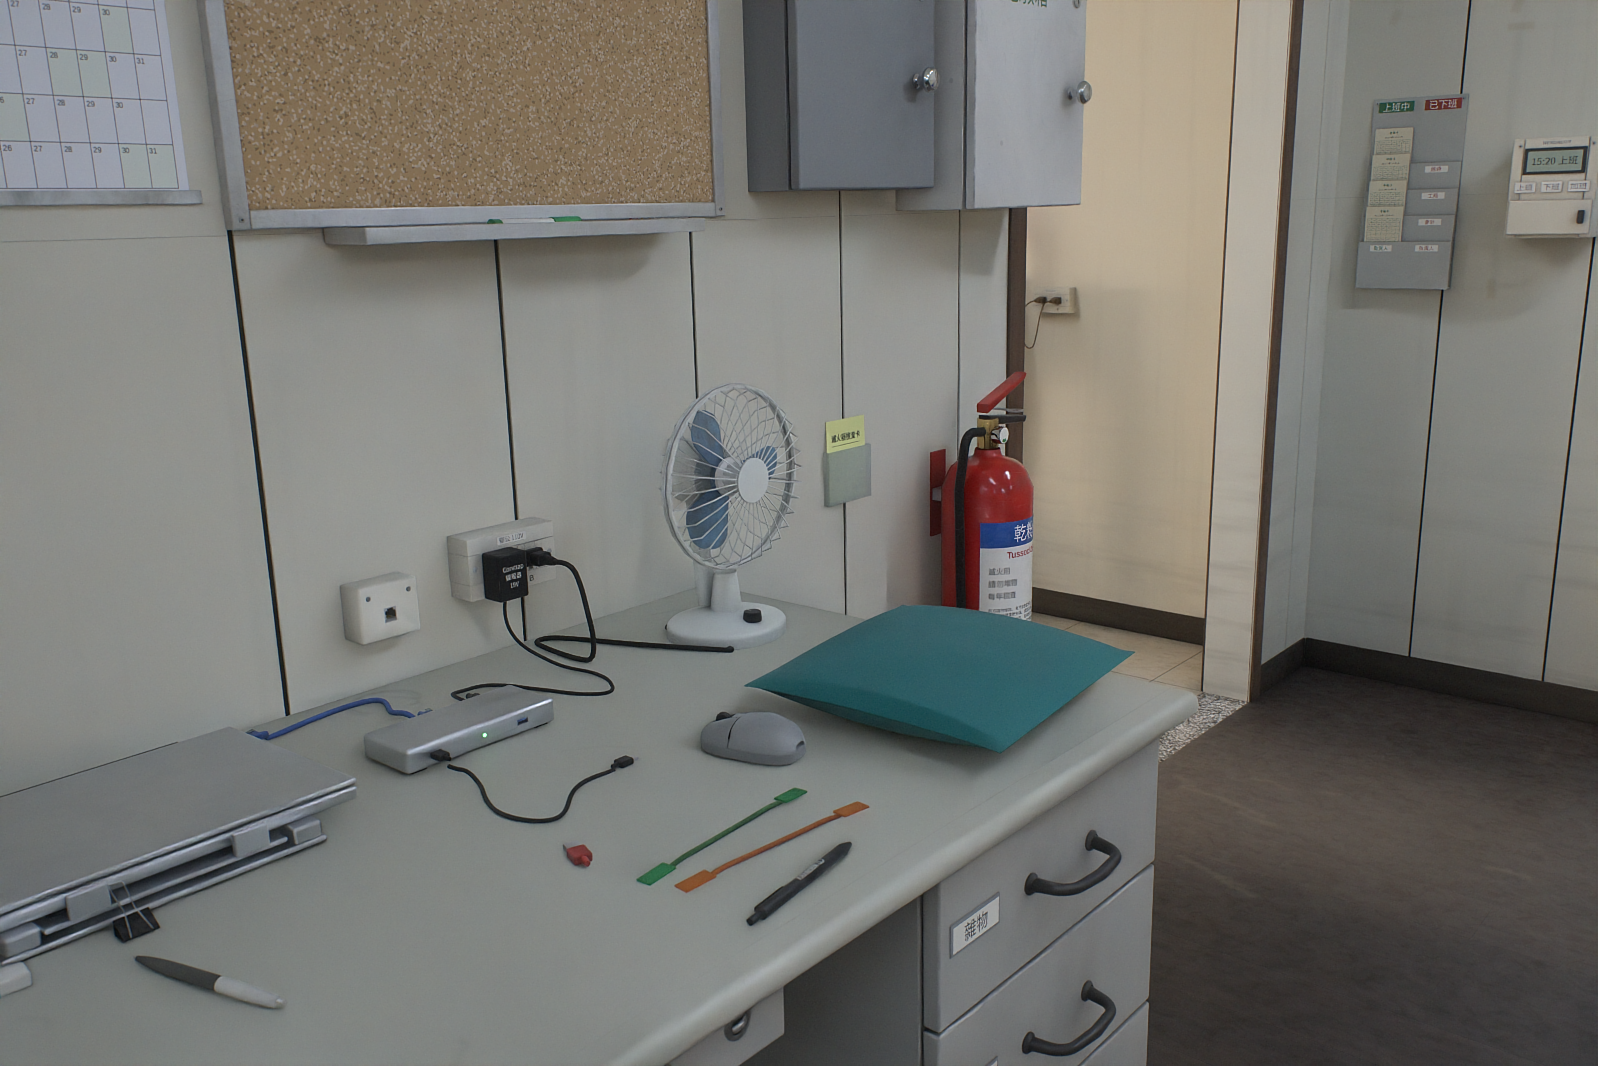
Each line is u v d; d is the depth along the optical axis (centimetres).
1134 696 138.7
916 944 114.2
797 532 197.4
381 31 135.6
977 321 225.4
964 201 197.0
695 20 167.0
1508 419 322.5
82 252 118.5
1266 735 320.0
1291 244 321.3
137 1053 83.5
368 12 134.2
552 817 113.2
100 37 117.0
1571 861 257.8
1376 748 311.3
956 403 224.0
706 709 137.7
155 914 100.0
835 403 200.0
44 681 121.0
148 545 126.2
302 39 129.5
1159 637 392.4
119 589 124.8
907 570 220.0
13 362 115.5
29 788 114.0
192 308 126.3
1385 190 328.2
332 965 92.6
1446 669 342.3
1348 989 217.9
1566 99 302.6
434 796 118.8
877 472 210.2
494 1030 84.8
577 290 160.3
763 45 173.3
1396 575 346.3
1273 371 322.1
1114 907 137.8
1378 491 345.1
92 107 117.3
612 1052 82.3
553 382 159.5
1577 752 307.0
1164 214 367.3
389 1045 83.6
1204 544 378.5
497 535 151.7
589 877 103.8
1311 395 344.7
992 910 118.4
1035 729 130.6
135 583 125.8
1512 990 216.9
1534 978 220.1
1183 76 356.7
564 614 165.8
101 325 120.5
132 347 122.7
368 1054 82.7
